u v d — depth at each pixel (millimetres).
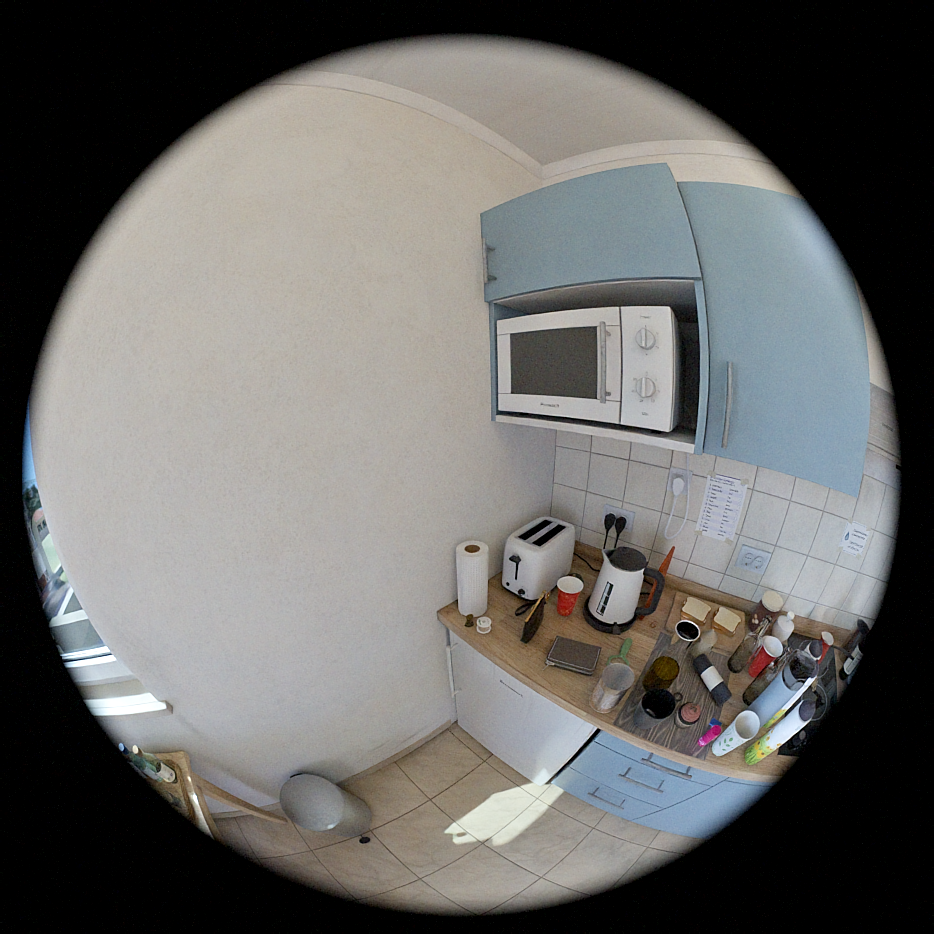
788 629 359
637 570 638
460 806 646
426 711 938
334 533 567
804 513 406
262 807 372
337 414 523
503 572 916
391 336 559
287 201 306
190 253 225
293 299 401
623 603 660
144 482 276
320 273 417
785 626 374
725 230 248
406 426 638
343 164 333
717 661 457
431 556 773
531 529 949
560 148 527
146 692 233
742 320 314
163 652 287
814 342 187
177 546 333
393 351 571
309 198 332
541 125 412
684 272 328
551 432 1063
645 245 360
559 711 535
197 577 365
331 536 564
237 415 390
